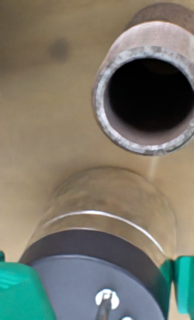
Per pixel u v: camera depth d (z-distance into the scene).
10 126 0.123
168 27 0.081
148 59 0.112
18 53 0.116
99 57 0.113
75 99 0.118
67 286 0.092
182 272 0.103
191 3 0.106
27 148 0.125
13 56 0.117
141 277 0.090
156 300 0.090
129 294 0.090
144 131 0.081
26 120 0.122
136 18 0.095
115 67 0.072
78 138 0.121
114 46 0.079
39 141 0.123
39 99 0.119
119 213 0.103
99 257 0.089
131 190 0.113
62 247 0.092
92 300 0.092
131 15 0.109
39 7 0.111
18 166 0.127
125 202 0.108
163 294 0.094
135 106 0.089
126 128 0.079
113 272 0.089
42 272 0.092
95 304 0.092
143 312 0.091
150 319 0.091
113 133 0.076
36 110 0.121
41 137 0.123
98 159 0.123
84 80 0.116
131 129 0.080
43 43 0.114
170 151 0.076
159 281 0.095
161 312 0.091
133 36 0.077
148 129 0.082
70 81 0.116
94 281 0.090
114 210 0.104
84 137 0.121
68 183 0.120
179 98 0.092
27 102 0.120
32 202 0.130
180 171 0.120
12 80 0.119
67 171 0.125
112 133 0.076
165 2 0.105
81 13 0.110
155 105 0.093
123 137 0.076
